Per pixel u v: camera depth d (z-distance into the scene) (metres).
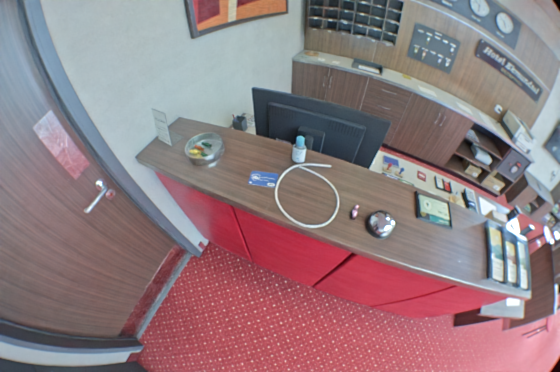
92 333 0.661
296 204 0.555
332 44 1.887
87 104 0.448
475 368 0.531
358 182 0.593
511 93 0.940
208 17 0.717
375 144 0.666
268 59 1.440
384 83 1.618
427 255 0.425
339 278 0.818
